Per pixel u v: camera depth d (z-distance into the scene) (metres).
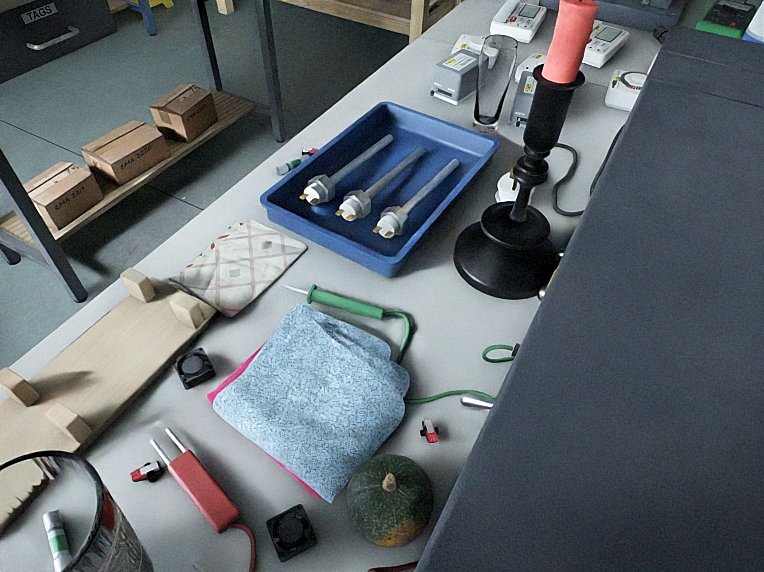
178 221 2.023
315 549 0.433
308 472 0.449
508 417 0.221
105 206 1.833
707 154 0.356
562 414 0.222
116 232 1.972
